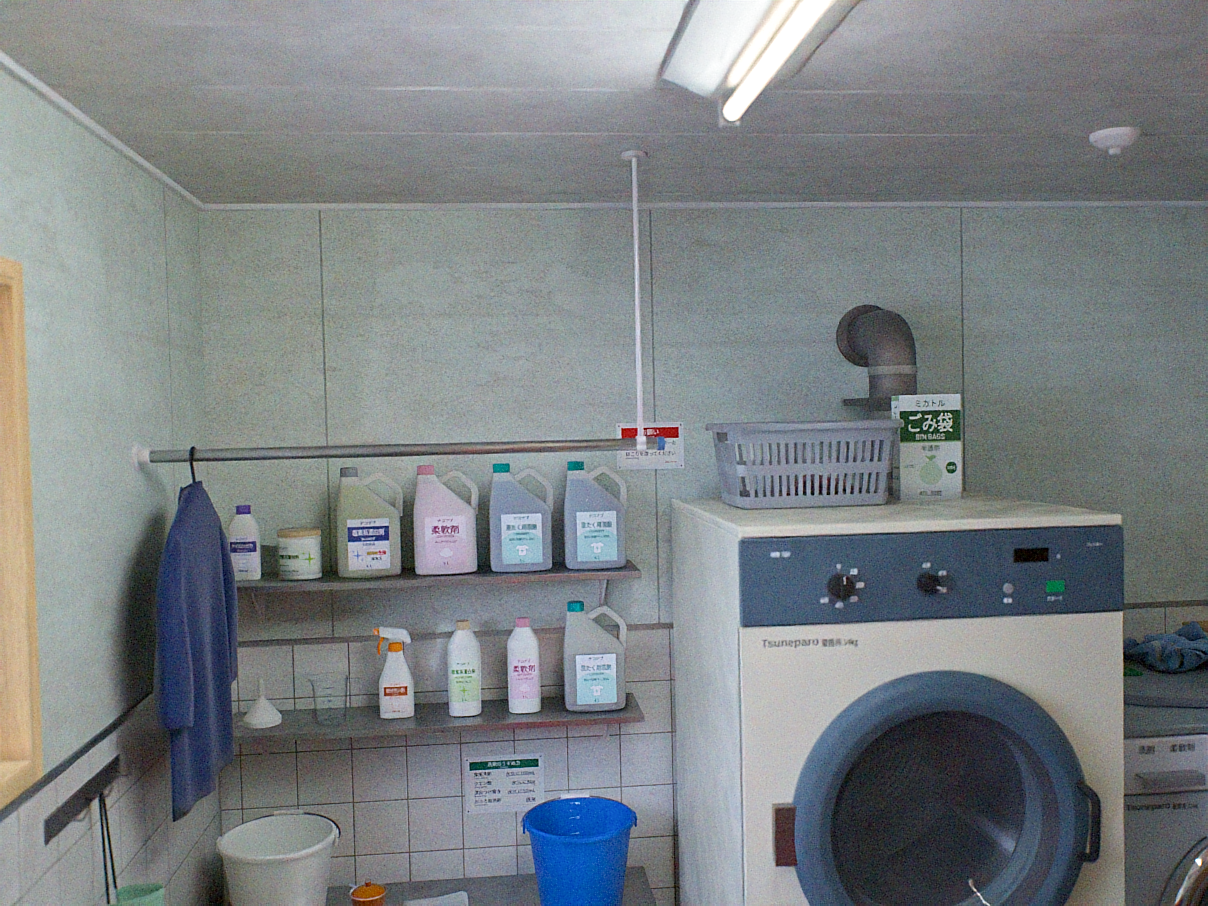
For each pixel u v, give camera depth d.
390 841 2.967
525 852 3.007
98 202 2.133
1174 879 2.316
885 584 2.119
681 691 2.801
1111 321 3.135
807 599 2.103
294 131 2.167
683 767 2.801
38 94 1.845
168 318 2.578
